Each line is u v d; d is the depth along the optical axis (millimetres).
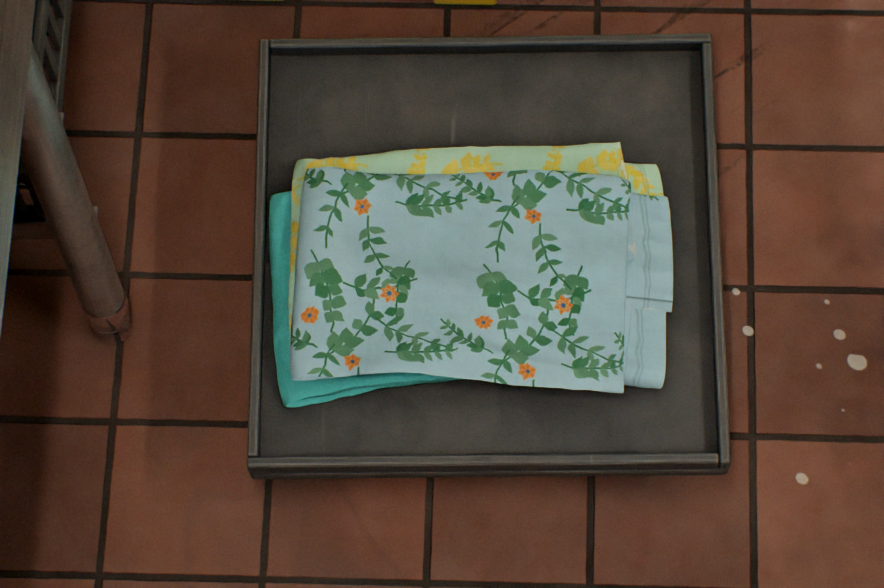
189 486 2437
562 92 2447
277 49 2454
